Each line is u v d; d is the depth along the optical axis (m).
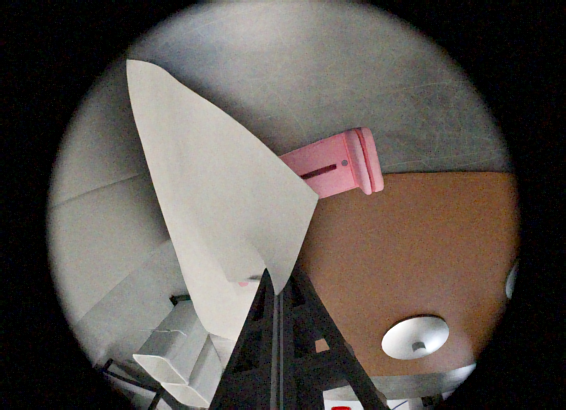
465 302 0.182
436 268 0.171
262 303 0.060
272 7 0.115
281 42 0.124
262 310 0.060
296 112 0.142
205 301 0.223
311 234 0.174
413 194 0.149
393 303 0.193
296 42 0.123
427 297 0.185
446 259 0.166
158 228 0.290
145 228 0.265
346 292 0.194
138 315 1.606
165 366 1.155
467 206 0.146
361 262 0.179
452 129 0.130
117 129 0.218
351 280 0.188
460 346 0.208
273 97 0.140
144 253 0.262
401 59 0.118
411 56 0.116
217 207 0.058
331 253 0.179
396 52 0.117
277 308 0.055
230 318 0.227
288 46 0.125
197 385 1.075
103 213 0.204
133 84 0.137
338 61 0.125
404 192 0.149
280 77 0.134
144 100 0.126
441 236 0.159
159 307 1.506
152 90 0.106
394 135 0.139
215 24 0.123
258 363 0.052
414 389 0.261
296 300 0.056
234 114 0.148
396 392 0.267
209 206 0.060
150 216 0.275
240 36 0.125
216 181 0.052
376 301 0.194
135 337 1.778
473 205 0.144
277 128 0.148
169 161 0.100
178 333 1.085
